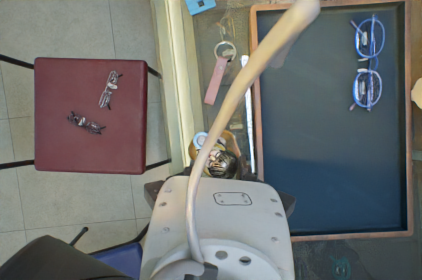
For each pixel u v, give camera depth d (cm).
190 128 39.8
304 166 36.3
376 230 35.8
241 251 12.0
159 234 14.6
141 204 129.3
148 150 127.8
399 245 58.5
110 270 8.6
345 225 36.7
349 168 36.2
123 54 125.5
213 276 10.1
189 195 10.5
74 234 130.6
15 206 130.3
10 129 128.3
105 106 83.0
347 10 35.0
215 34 56.6
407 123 34.3
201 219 15.7
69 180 129.2
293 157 36.3
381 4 34.1
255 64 5.7
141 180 128.7
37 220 130.5
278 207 18.2
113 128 83.3
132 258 85.5
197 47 54.4
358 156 36.1
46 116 83.4
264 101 35.9
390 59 35.4
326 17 35.2
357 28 34.9
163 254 13.1
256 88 34.4
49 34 125.5
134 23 124.7
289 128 36.1
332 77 35.6
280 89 35.8
